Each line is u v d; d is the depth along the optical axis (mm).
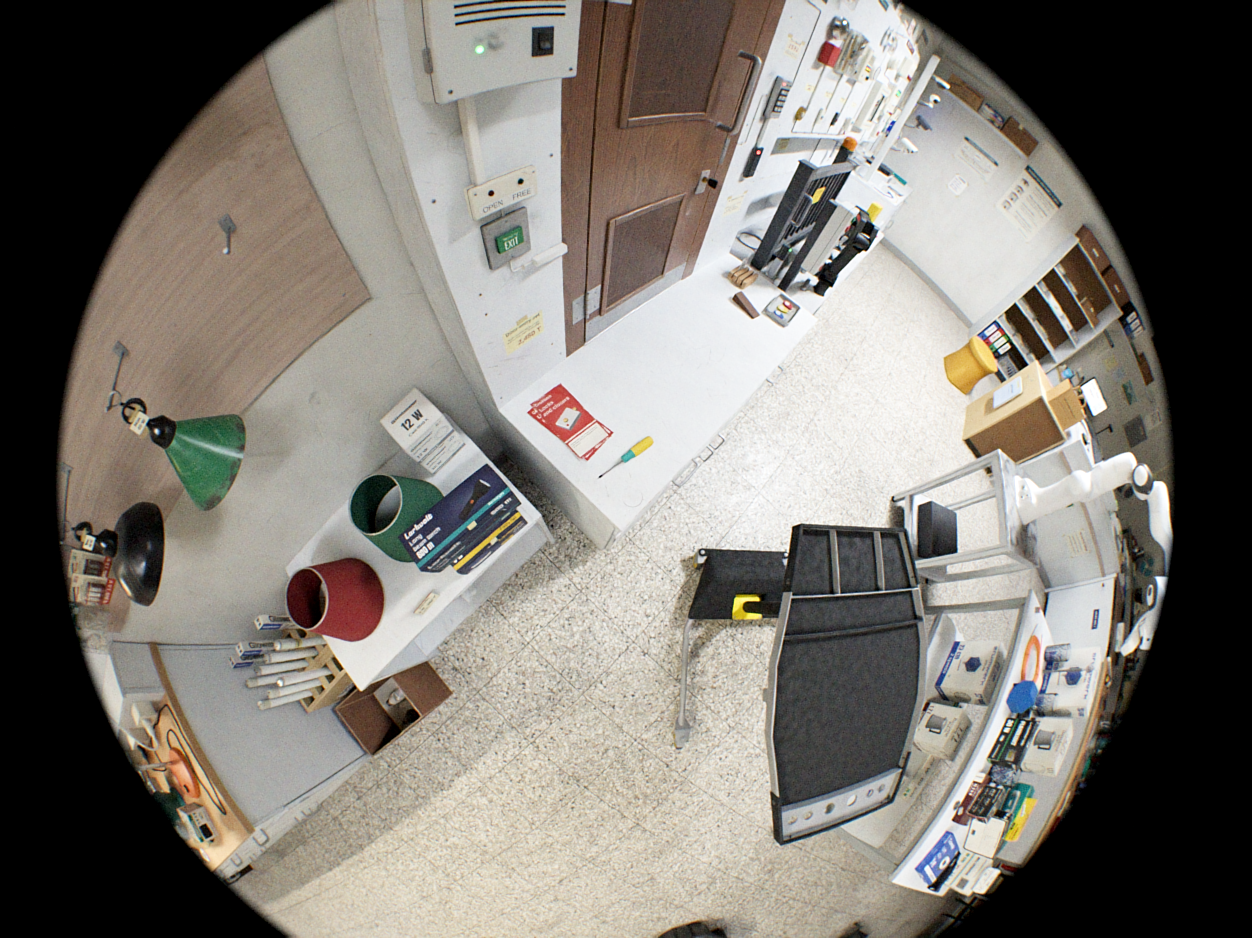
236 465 311
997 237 1553
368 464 809
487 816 991
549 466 873
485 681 1189
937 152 1436
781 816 503
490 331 619
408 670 1014
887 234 2571
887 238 2606
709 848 1007
